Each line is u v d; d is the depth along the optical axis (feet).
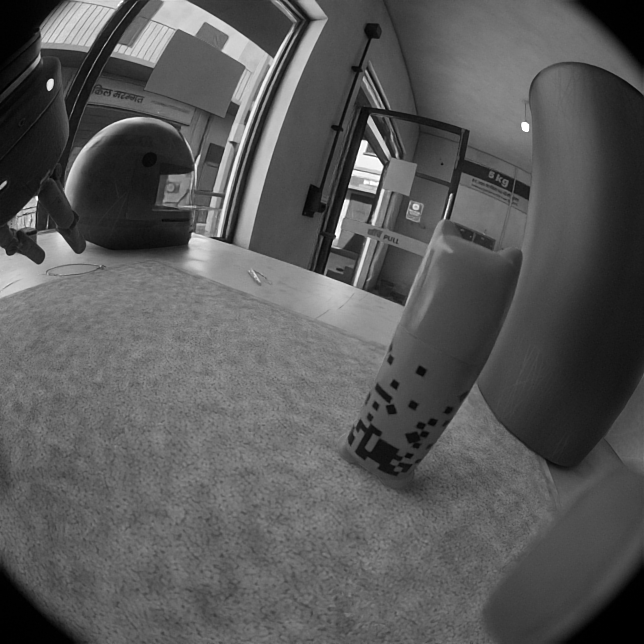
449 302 0.232
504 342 0.559
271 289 1.064
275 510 0.244
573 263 0.327
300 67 2.676
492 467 0.364
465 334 0.227
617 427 0.415
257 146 3.344
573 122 0.209
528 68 2.682
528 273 0.481
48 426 0.180
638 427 0.288
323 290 1.260
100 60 0.630
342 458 0.353
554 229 0.370
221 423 0.353
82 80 0.642
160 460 0.250
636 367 0.208
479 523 0.242
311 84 3.048
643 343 0.189
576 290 0.326
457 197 12.397
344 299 1.212
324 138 4.249
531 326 0.453
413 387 0.265
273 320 0.753
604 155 0.171
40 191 0.181
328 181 5.195
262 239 4.061
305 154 3.998
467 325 0.225
